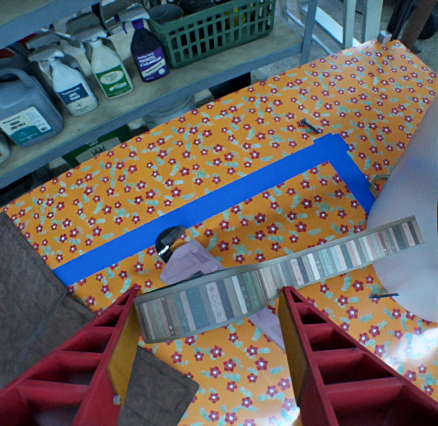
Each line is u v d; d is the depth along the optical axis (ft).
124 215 1.442
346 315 1.166
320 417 0.216
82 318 1.265
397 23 1.574
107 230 1.423
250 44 3.421
